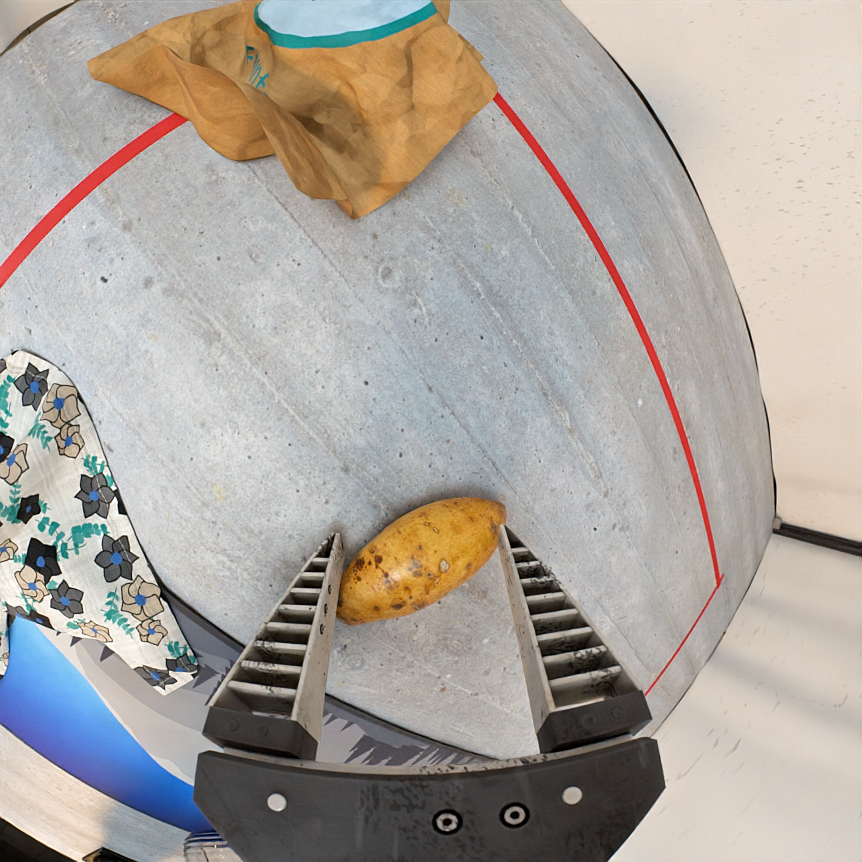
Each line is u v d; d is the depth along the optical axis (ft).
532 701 0.388
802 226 0.831
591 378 0.899
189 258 0.518
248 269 0.563
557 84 0.795
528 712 0.969
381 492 0.701
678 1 0.518
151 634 0.492
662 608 1.229
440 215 0.694
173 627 0.531
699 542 1.296
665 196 1.022
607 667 0.380
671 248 1.038
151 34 0.317
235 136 0.434
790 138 0.645
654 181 0.993
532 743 1.015
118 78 0.299
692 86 0.800
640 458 1.022
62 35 0.240
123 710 0.481
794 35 0.321
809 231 0.817
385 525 0.710
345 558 0.683
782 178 0.781
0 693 0.323
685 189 1.088
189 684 0.551
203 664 0.564
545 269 0.812
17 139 0.290
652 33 0.706
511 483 0.823
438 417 0.734
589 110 0.851
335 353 0.642
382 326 0.671
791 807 0.565
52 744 0.373
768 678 1.309
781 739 0.952
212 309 0.547
